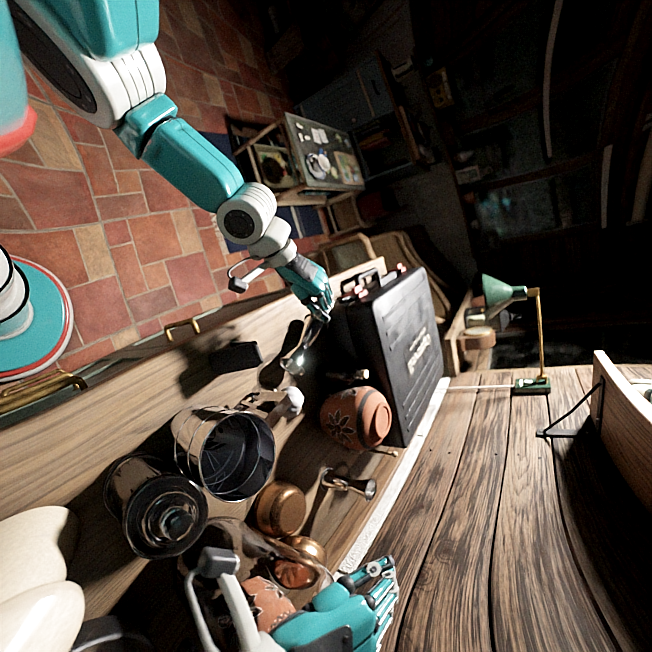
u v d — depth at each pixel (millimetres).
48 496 207
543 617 320
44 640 129
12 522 180
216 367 366
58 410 220
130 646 208
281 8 1823
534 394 763
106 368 589
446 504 543
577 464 488
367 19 1718
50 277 711
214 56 1369
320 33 1515
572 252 1622
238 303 1166
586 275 1601
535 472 516
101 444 247
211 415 290
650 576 339
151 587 261
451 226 2080
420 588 388
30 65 193
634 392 400
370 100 1634
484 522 462
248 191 293
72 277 851
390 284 608
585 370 754
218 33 1402
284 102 1874
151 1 165
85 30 158
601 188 1395
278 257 336
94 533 228
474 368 1105
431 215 2134
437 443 742
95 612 226
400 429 554
